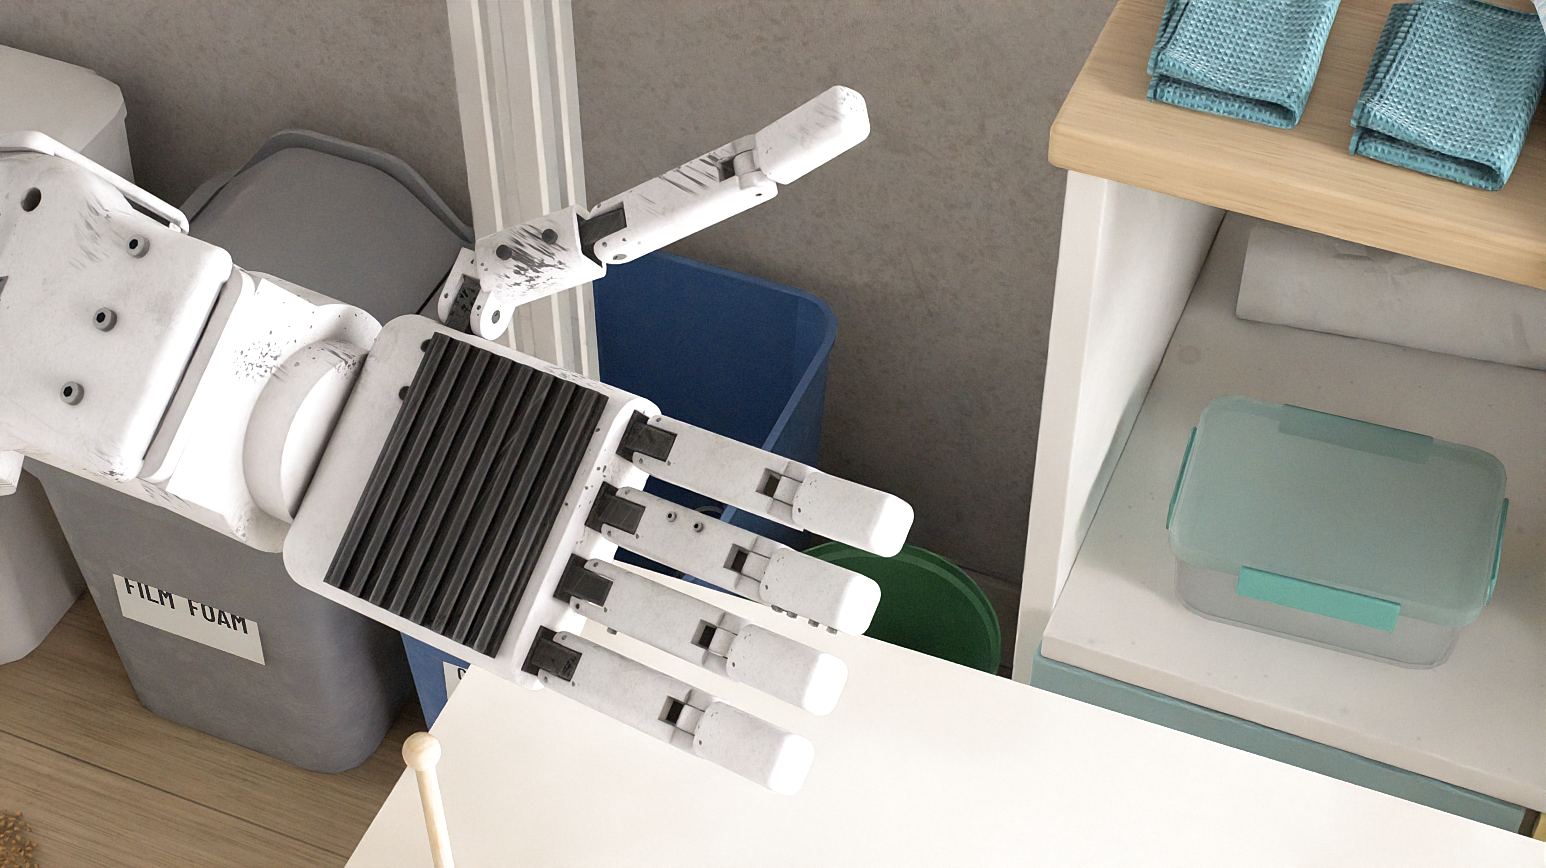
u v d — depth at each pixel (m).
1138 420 1.309
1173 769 0.883
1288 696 1.172
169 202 1.909
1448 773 1.151
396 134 1.749
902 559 1.631
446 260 1.702
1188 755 0.887
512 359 0.618
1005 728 0.897
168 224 0.737
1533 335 1.303
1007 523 1.773
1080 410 1.115
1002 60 1.484
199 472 0.618
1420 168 0.945
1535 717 1.163
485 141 0.778
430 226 1.704
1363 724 1.160
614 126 1.655
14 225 0.639
